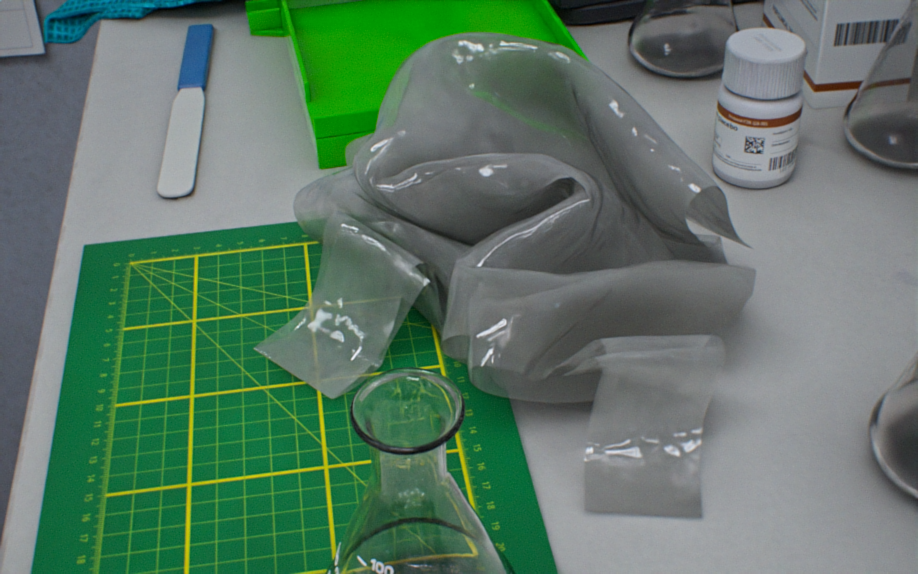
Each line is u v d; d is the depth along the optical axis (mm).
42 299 1279
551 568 428
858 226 592
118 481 469
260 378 514
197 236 601
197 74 734
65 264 591
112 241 606
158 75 748
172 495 462
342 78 695
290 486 464
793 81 591
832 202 609
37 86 1151
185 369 521
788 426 484
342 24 753
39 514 461
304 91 670
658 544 438
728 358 518
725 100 605
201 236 601
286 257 584
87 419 498
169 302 559
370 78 694
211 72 749
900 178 624
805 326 533
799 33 693
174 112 701
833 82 676
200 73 735
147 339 538
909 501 450
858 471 463
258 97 720
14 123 1168
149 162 665
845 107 685
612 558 434
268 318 547
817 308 542
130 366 524
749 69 587
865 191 616
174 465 475
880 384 501
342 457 475
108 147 680
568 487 462
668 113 687
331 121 638
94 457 480
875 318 535
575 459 473
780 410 491
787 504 451
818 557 431
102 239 607
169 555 439
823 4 653
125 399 507
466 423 488
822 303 545
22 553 446
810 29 675
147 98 725
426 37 734
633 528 444
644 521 447
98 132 694
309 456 476
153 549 441
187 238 600
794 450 473
